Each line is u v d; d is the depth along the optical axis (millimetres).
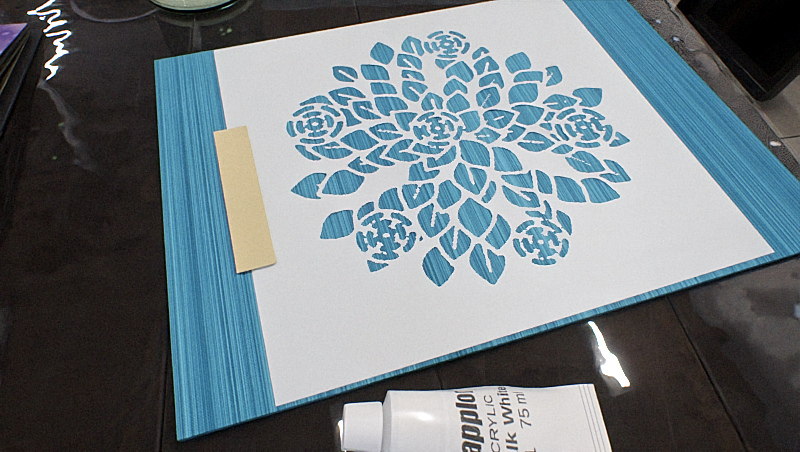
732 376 293
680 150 382
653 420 278
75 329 303
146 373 289
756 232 341
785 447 271
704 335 307
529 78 427
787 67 1425
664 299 320
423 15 473
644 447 270
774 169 374
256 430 273
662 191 360
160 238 340
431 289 314
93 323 305
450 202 353
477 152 379
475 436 246
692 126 398
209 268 321
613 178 367
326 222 342
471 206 351
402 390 286
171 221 341
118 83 425
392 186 359
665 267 325
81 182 366
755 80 1503
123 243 337
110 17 476
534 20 471
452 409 250
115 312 310
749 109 418
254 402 275
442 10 478
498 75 428
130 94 418
